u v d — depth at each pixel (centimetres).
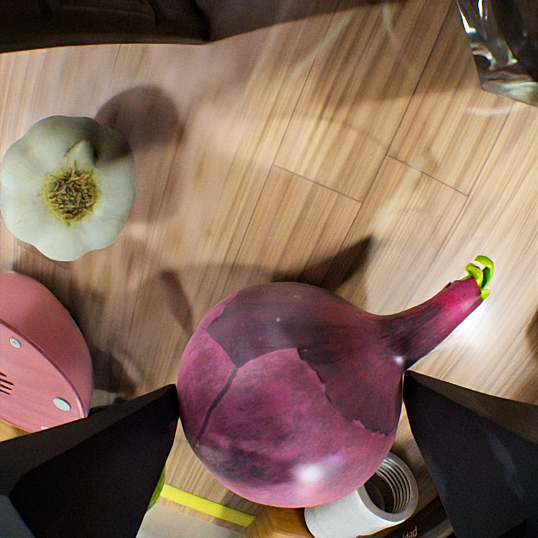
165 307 17.4
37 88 13.9
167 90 13.3
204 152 14.2
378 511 16.1
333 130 13.1
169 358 18.7
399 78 11.9
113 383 20.3
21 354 14.0
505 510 6.4
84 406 15.6
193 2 11.1
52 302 15.6
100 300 17.9
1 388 15.9
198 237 15.7
